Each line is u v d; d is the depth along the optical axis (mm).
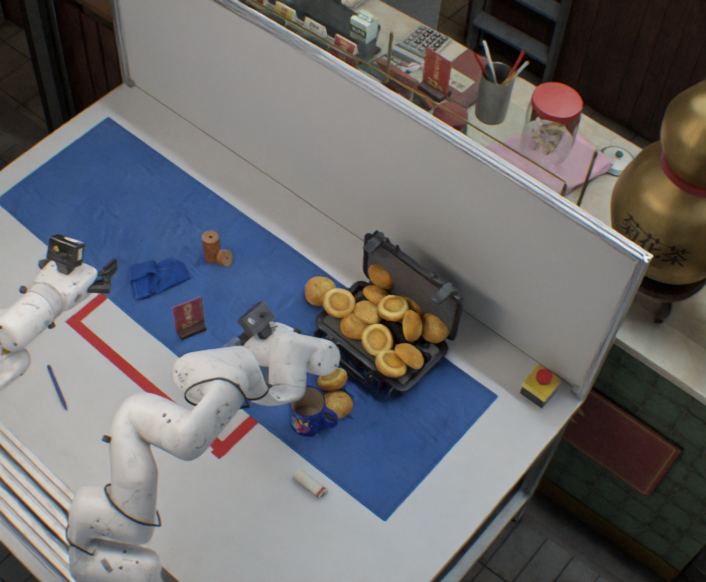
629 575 2953
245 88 2590
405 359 2343
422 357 2372
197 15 2517
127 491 1724
